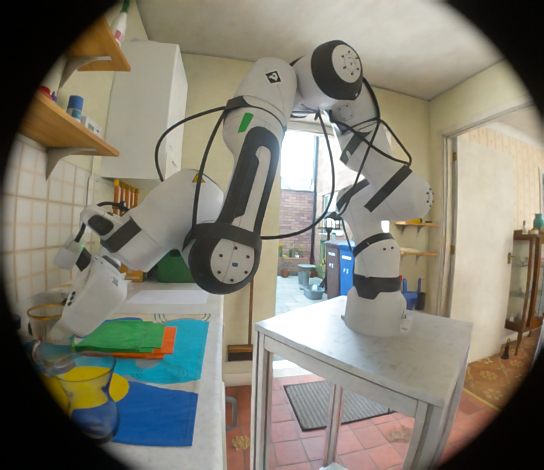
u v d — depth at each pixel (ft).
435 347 1.647
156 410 0.912
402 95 6.542
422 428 1.118
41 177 2.174
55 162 2.272
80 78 2.620
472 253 6.410
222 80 5.457
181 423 0.859
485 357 6.742
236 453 3.635
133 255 1.099
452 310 6.252
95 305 0.895
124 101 3.548
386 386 1.271
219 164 5.480
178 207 1.175
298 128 6.544
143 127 3.627
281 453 3.695
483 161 6.510
